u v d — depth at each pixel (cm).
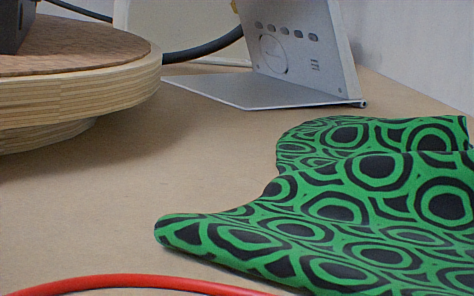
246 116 48.3
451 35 62.4
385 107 57.0
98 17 91.9
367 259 25.2
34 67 32.1
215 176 34.7
